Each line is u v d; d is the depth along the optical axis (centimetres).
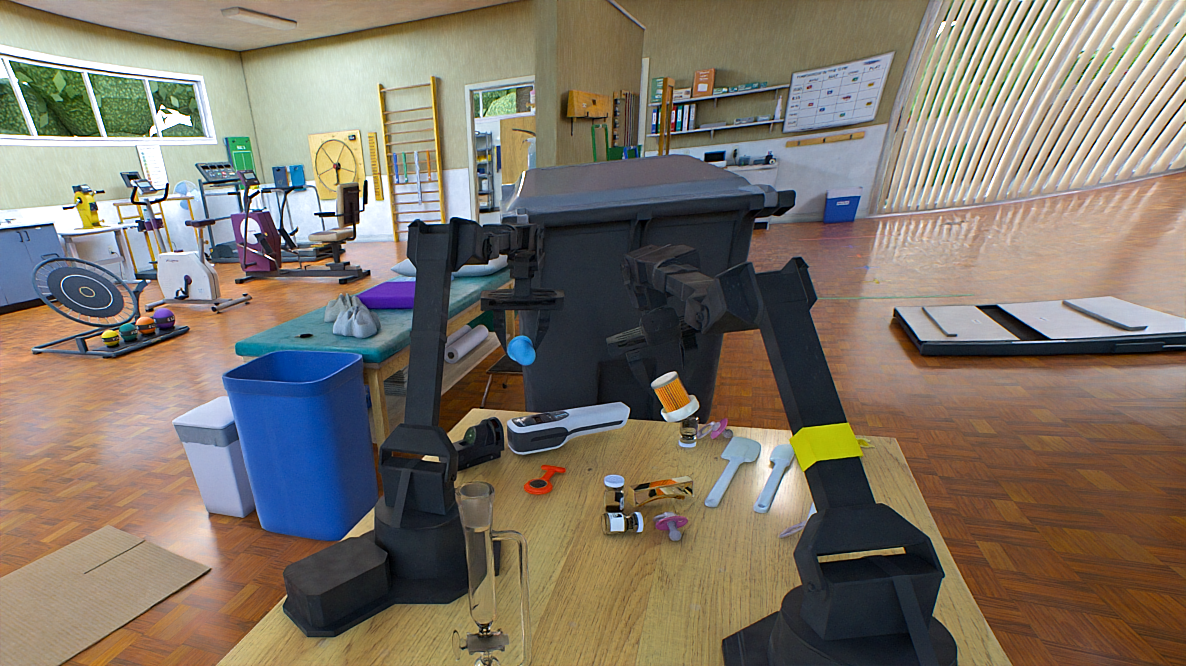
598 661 68.3
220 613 206.1
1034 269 511.0
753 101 847.9
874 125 814.2
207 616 205.4
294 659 72.4
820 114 827.6
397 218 1100.9
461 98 983.7
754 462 105.9
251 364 242.5
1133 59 743.9
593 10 485.7
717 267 205.7
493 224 105.9
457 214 1057.1
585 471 107.7
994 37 760.5
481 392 375.8
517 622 74.7
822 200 861.4
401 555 81.2
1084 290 445.4
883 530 56.9
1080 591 188.6
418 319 81.4
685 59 857.5
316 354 248.3
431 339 80.8
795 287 64.8
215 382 437.4
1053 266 511.1
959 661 65.5
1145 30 740.1
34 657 194.6
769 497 94.1
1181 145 757.1
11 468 329.5
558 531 91.6
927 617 57.1
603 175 231.6
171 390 428.5
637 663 67.7
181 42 984.6
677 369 221.6
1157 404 288.7
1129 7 738.3
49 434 370.3
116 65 891.1
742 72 840.7
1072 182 785.1
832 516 57.2
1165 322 351.7
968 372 338.8
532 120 505.1
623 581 80.1
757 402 326.5
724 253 203.6
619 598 77.3
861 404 313.6
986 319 391.1
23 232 745.1
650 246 96.8
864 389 330.2
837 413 60.8
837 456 59.1
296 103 1089.8
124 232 896.9
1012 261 543.1
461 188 1037.5
